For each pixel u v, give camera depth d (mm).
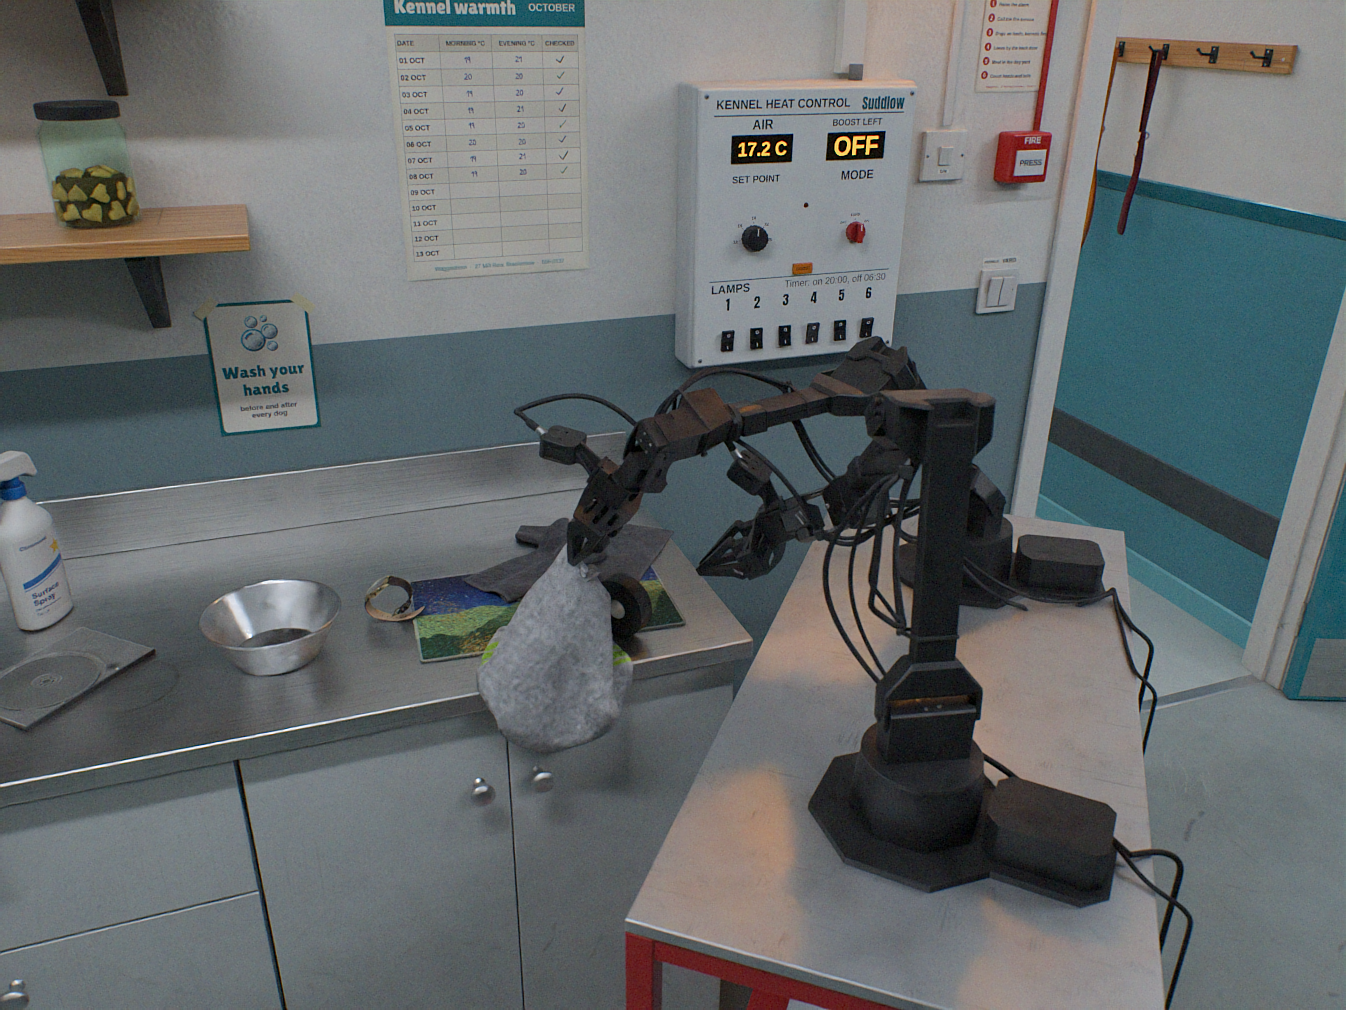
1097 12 1916
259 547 1708
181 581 1606
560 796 1500
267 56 1505
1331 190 2696
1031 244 2083
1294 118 2764
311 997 1487
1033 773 1194
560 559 1355
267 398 1691
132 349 1595
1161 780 2602
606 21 1645
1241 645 3146
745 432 1274
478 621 1507
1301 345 2834
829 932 986
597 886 1593
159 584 1597
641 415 1935
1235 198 2961
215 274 1594
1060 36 1926
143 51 1452
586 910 1604
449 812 1444
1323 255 2740
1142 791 1169
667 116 1736
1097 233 3472
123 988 1374
